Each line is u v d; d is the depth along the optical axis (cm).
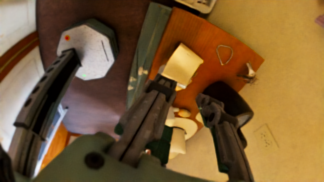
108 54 81.5
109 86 136.7
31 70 76.0
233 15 50.6
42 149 87.4
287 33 24.3
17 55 50.0
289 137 22.3
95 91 138.6
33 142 30.0
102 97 147.9
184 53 26.0
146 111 5.4
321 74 13.0
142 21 90.7
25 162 21.6
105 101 154.1
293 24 20.8
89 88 133.6
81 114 167.9
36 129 33.6
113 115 179.5
